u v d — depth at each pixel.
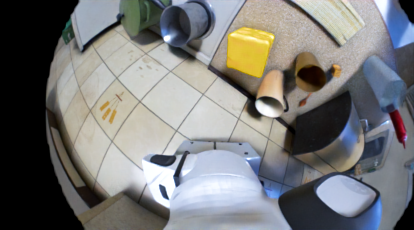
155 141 0.242
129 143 0.197
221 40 0.330
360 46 0.146
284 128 0.515
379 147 0.359
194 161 0.088
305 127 0.385
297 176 0.447
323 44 0.213
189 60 0.391
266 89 0.270
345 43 0.172
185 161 0.090
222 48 0.350
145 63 0.290
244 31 0.234
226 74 0.438
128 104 0.226
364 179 0.562
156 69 0.308
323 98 0.340
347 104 0.247
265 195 0.066
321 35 0.197
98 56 0.161
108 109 0.179
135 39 0.283
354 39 0.146
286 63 0.311
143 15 0.171
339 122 0.253
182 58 0.378
